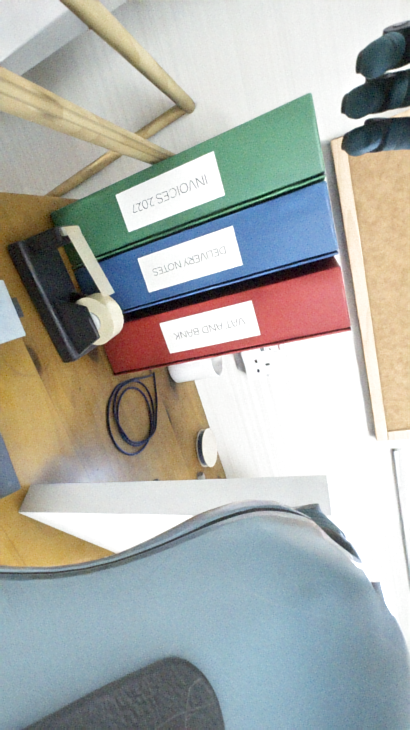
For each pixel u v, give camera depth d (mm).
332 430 737
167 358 467
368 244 568
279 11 501
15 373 351
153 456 568
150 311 492
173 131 604
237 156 347
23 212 397
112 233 420
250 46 526
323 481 232
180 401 698
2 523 311
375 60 126
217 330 428
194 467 706
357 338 647
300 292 380
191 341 445
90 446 434
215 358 704
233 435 821
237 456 842
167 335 452
